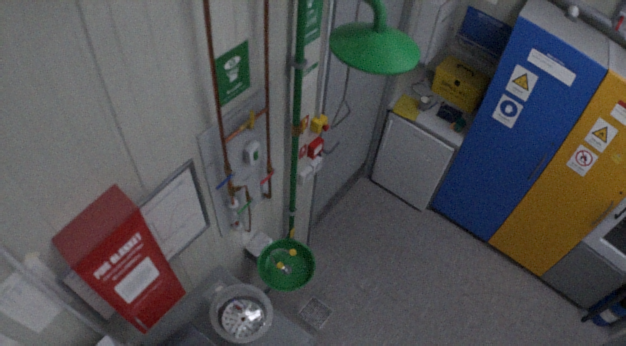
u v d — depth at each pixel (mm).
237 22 1078
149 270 1157
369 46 942
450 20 2440
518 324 2704
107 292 1017
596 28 1916
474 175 2745
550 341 2597
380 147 3128
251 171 1642
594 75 1671
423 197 3162
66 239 890
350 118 2479
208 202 1501
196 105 1141
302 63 1396
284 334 1687
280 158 1823
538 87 1978
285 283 1995
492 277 2965
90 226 921
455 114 2791
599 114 1777
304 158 2059
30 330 937
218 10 986
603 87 1669
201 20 958
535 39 1809
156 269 1189
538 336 2631
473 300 2840
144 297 1209
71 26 650
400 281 2932
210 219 1584
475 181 2773
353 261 3021
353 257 3042
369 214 3291
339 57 952
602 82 1658
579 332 2627
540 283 2928
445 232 3217
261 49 1250
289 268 2049
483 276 2971
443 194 3088
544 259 2726
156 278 1216
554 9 1958
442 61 2797
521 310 2779
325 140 2331
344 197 3382
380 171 3314
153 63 907
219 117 1187
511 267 3024
